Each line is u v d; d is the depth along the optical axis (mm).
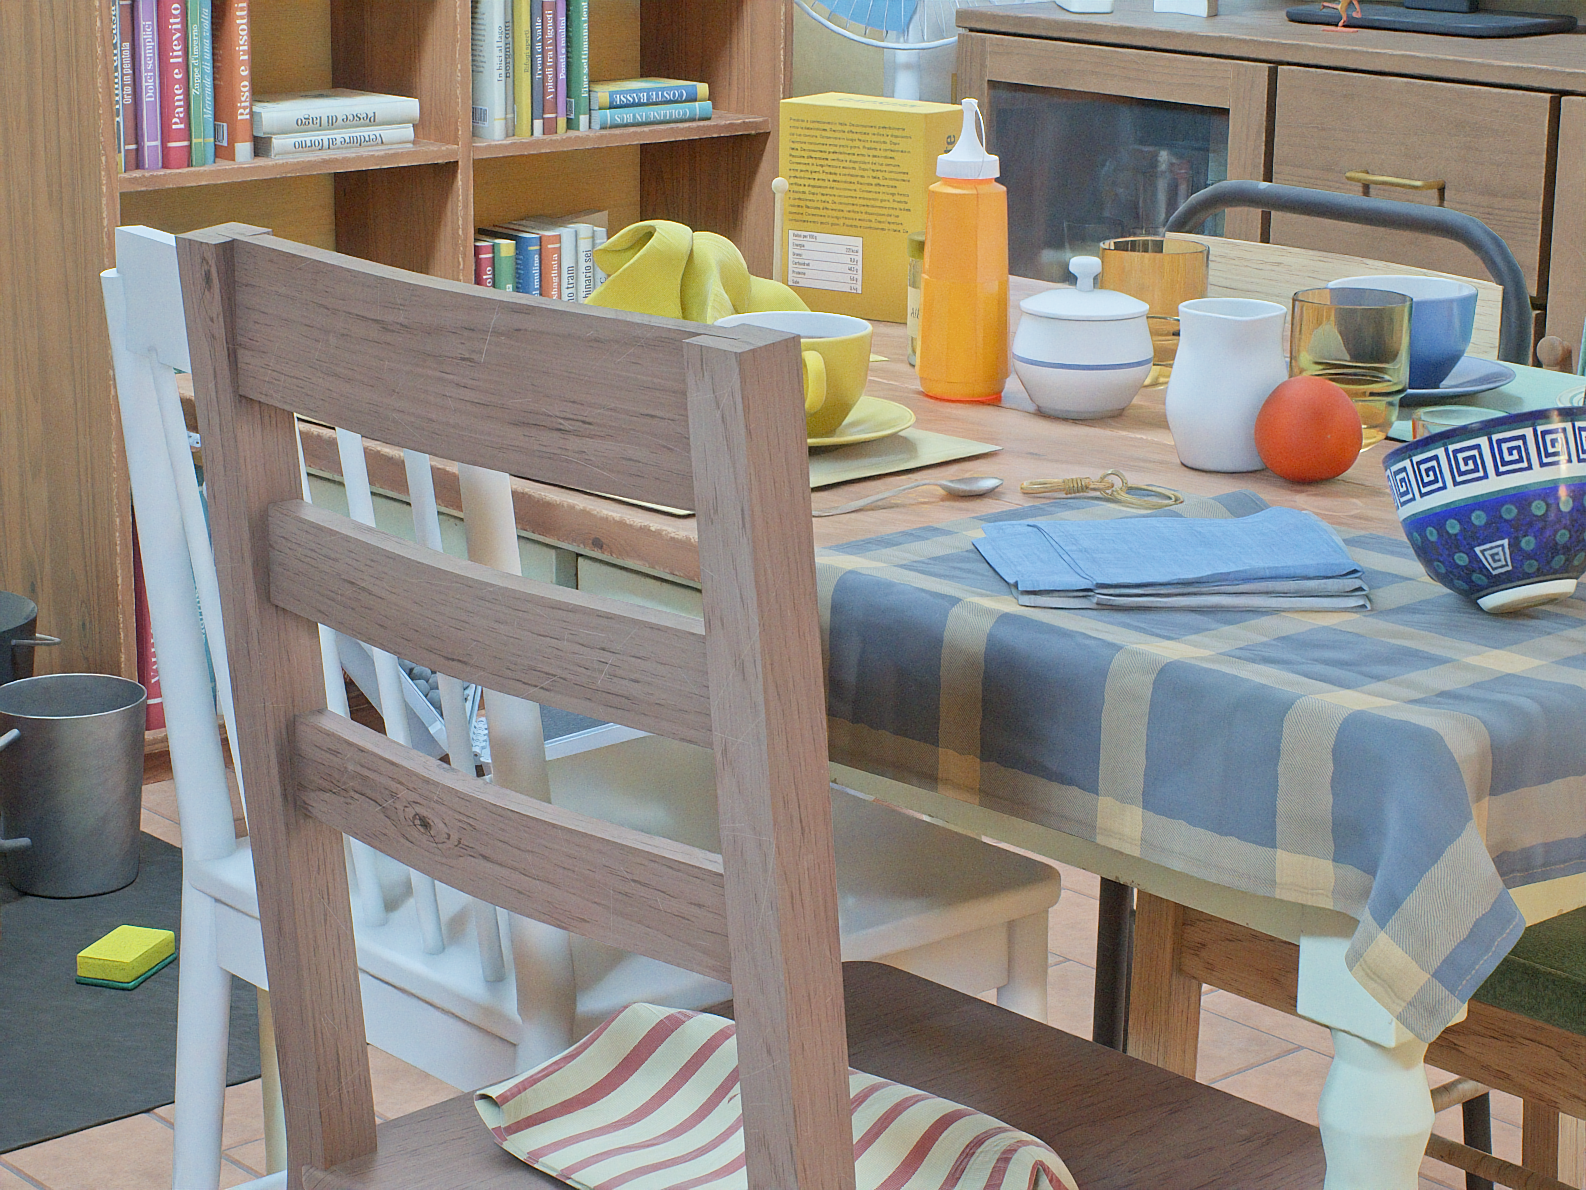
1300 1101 3028
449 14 3958
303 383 1586
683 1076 1827
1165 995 2265
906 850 2279
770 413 1372
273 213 4141
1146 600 1730
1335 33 3756
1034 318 2204
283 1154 2423
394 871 2226
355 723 1685
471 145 3996
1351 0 3764
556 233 4137
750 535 1378
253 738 1708
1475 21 3740
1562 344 3426
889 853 2273
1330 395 2008
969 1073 1905
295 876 1720
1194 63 3761
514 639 1514
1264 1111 1858
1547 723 1570
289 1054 1767
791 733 1416
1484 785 1544
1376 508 1973
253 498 1657
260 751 1707
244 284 1618
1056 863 3651
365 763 1648
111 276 2119
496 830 1566
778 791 1417
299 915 1726
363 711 4065
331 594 1625
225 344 1629
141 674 3867
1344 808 1557
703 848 2278
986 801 1727
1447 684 1610
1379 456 2113
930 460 2065
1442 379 2246
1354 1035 1636
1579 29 3842
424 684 3492
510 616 1513
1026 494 1998
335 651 2061
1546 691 1591
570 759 2469
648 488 1421
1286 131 3679
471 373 1479
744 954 1457
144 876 3563
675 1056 1836
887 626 1765
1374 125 3588
